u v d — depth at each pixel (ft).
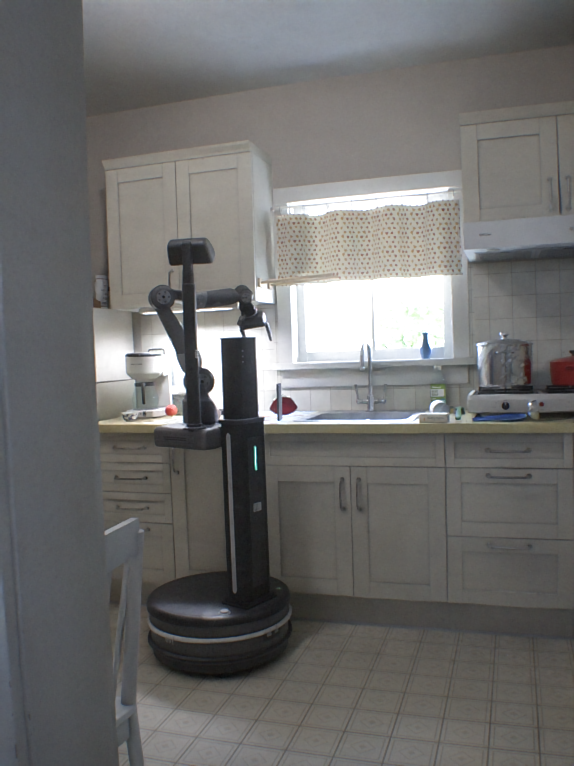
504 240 9.440
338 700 7.973
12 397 2.433
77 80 2.827
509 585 9.342
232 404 8.727
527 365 9.843
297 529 10.201
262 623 8.715
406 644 9.439
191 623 8.471
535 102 10.633
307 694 8.145
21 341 2.484
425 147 11.174
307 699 8.024
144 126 12.637
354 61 10.903
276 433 10.186
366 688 8.236
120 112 12.768
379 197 11.262
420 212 11.237
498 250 9.690
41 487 2.575
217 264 11.255
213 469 10.546
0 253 2.387
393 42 10.238
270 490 10.264
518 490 9.241
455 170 10.993
